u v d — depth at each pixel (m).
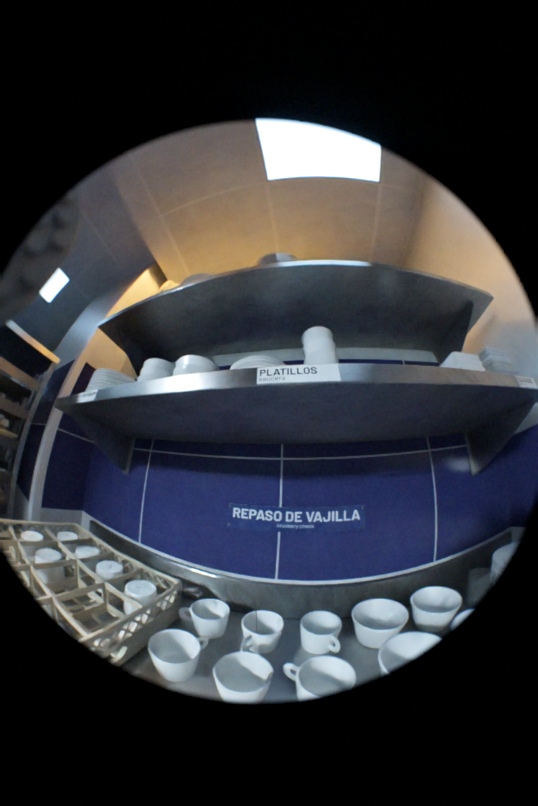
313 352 0.346
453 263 0.361
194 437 0.473
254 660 0.116
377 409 0.248
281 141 0.249
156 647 0.111
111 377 0.416
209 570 0.367
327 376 0.198
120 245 0.761
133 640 0.105
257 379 0.215
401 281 0.305
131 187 0.369
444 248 0.368
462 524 0.260
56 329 1.335
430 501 0.323
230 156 0.325
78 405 0.308
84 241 0.621
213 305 0.451
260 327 0.526
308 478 0.430
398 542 0.306
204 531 0.417
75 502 0.479
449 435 0.373
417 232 0.476
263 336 0.561
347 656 0.118
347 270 0.322
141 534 0.434
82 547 0.278
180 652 0.125
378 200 0.429
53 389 0.522
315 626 0.208
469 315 0.282
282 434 0.393
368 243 0.681
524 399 0.135
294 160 0.336
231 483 0.462
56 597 0.085
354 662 0.100
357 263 0.307
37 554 0.143
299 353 0.594
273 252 0.846
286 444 0.478
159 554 0.400
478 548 0.194
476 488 0.282
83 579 0.201
